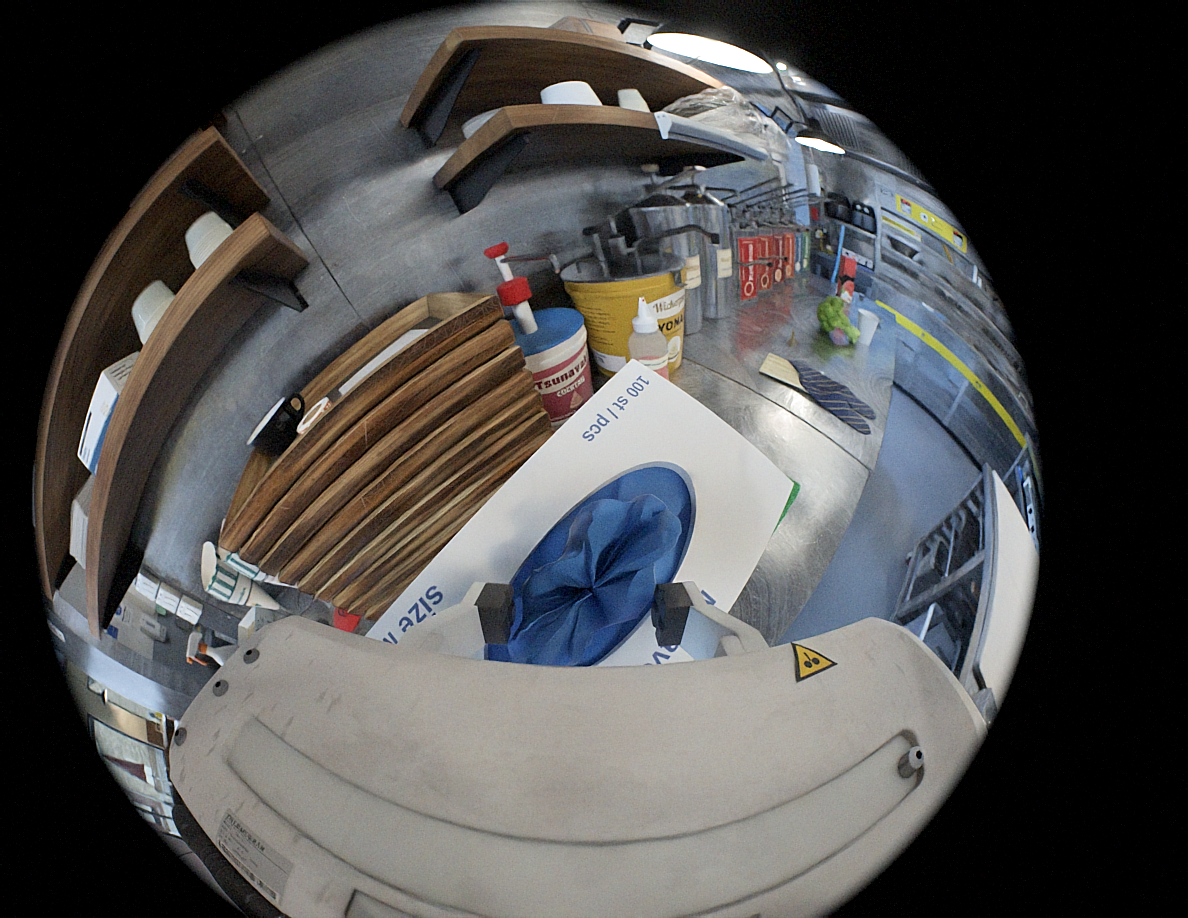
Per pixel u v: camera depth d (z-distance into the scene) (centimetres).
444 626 8.3
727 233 48.8
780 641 88.1
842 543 94.1
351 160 20.1
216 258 8.7
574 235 54.6
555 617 9.9
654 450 13.7
